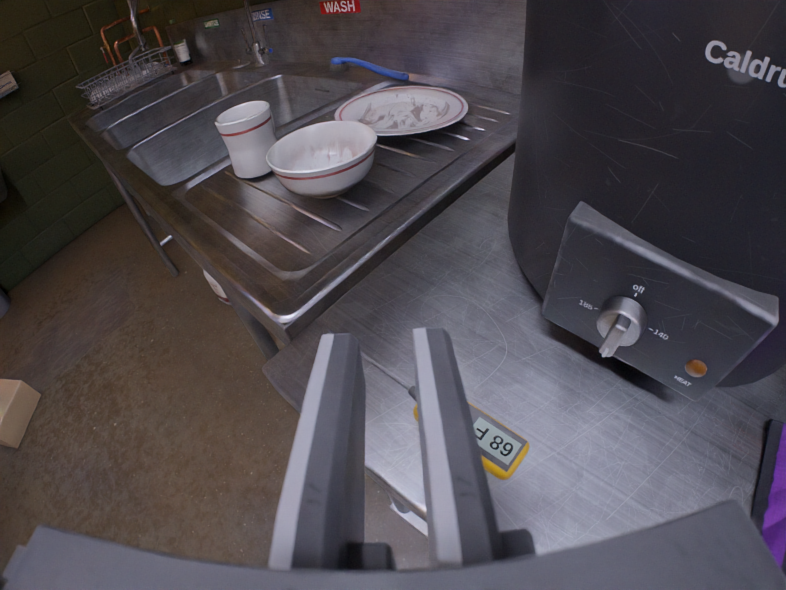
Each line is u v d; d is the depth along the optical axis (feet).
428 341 0.282
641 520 0.591
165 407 4.143
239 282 1.193
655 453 0.678
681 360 0.612
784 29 0.245
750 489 0.568
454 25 2.061
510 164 1.489
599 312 0.667
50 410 4.146
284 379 0.912
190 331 4.947
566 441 0.735
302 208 1.468
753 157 0.358
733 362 0.522
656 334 0.625
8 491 3.274
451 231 1.227
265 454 3.700
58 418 4.055
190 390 4.294
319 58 3.049
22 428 3.864
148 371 4.530
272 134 1.649
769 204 0.376
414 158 1.670
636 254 0.566
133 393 4.302
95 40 5.569
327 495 0.165
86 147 6.573
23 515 3.080
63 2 4.672
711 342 0.540
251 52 3.365
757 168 0.362
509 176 1.426
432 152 1.696
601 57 0.467
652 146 0.470
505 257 1.124
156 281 5.767
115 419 4.041
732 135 0.363
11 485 3.335
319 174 1.291
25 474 3.458
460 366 0.893
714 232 0.462
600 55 0.467
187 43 4.422
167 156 2.617
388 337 0.970
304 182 1.325
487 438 0.709
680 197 0.475
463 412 0.213
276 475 3.538
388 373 0.863
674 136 0.431
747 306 0.456
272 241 1.360
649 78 0.415
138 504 3.300
